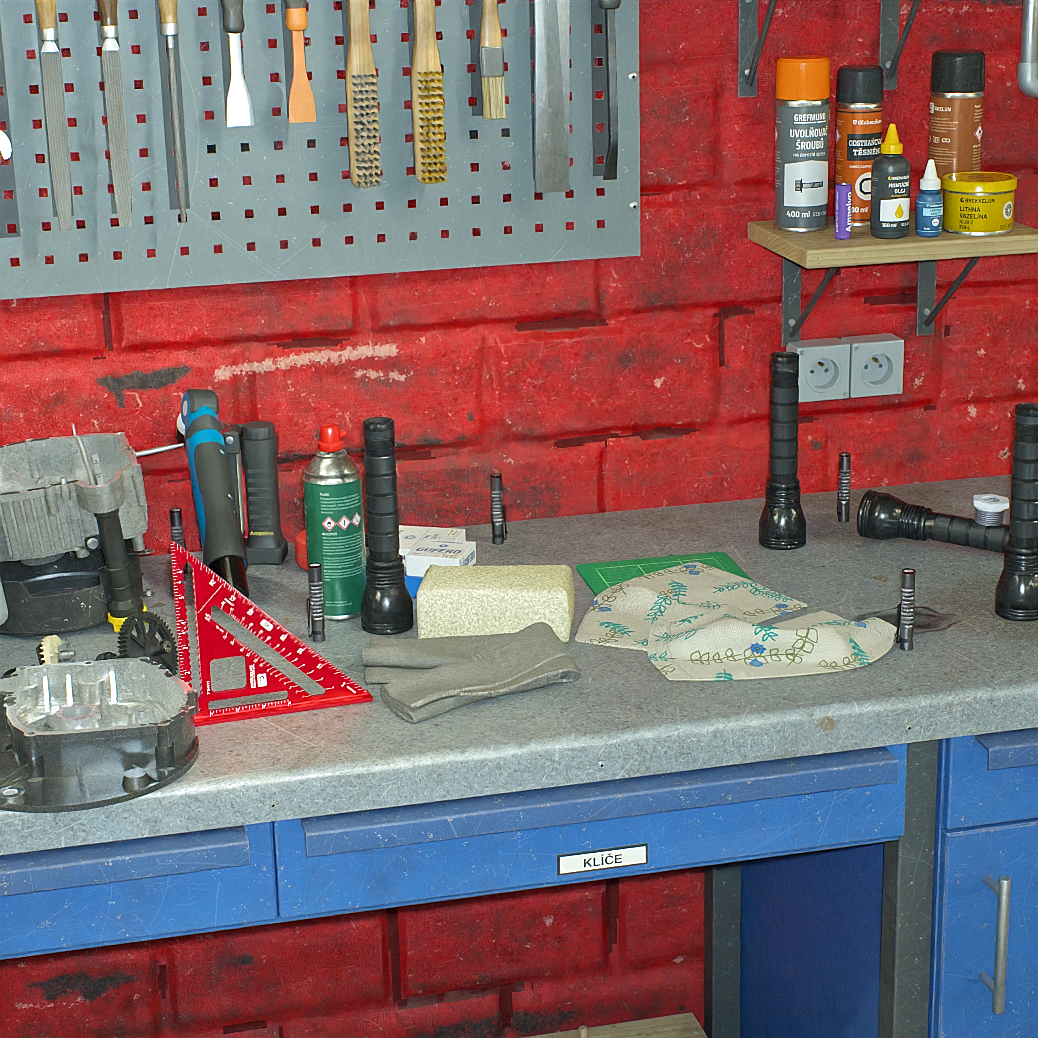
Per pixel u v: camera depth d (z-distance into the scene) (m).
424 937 2.814
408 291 2.558
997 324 2.754
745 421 2.715
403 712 2.055
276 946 2.765
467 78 2.476
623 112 2.530
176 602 2.021
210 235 2.458
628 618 2.303
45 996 2.710
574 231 2.558
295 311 2.534
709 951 2.855
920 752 2.140
